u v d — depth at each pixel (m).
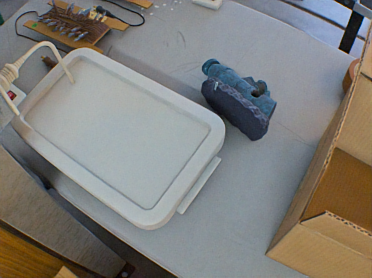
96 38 0.751
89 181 0.479
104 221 0.579
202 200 0.592
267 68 0.726
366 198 0.573
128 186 0.482
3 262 0.600
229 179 0.609
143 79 0.562
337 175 0.599
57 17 0.780
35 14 0.851
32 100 0.552
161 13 0.819
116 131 0.525
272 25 0.790
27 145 0.654
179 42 0.768
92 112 0.543
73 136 0.523
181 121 0.530
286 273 0.524
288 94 0.692
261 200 0.588
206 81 0.636
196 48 0.758
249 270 0.530
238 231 0.563
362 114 0.519
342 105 0.485
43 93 0.564
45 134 0.527
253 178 0.608
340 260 0.382
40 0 0.882
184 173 0.481
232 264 0.537
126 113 0.540
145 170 0.493
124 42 0.775
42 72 0.744
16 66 0.434
